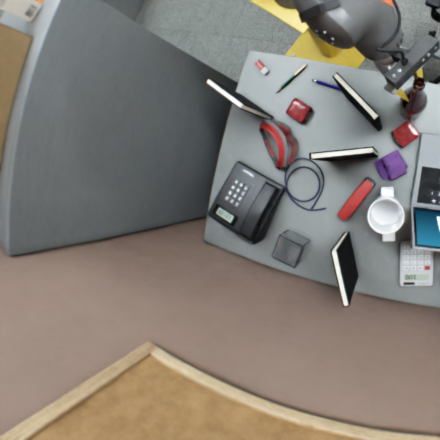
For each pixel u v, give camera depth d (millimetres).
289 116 886
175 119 823
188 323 420
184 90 841
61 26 362
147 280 493
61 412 113
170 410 206
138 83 635
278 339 479
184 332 389
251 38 1728
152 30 1795
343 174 853
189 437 180
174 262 629
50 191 386
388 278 800
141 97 657
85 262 421
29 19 334
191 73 858
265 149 874
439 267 799
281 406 286
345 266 669
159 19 1806
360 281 802
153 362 273
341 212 792
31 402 104
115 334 291
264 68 902
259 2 1034
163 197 808
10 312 180
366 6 449
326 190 847
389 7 491
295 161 864
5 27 262
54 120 389
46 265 327
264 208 769
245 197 810
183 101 847
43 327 204
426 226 695
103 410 151
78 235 463
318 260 816
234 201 798
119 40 535
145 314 382
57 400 122
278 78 907
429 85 882
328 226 831
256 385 331
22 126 310
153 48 661
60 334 216
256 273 753
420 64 529
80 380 173
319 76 901
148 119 700
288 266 816
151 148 730
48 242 370
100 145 533
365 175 850
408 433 290
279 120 885
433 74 1640
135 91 630
